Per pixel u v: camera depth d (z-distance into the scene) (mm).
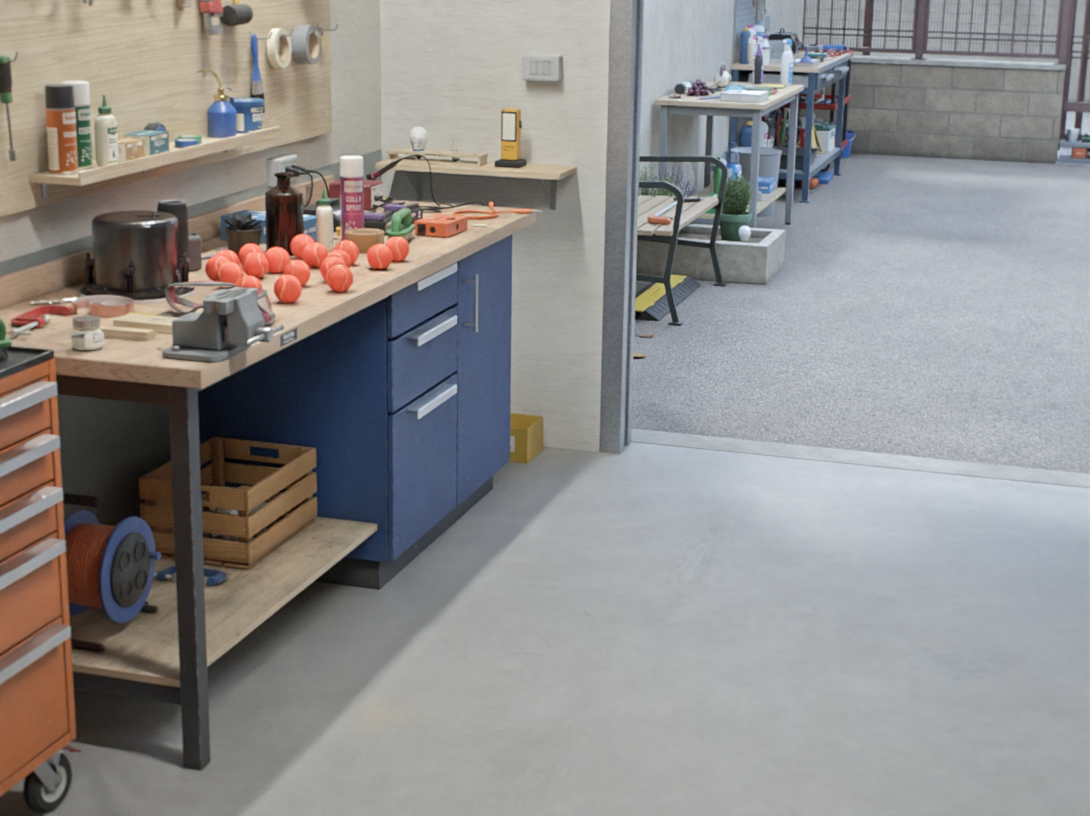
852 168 13550
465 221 5142
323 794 3734
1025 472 6023
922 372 7364
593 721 4096
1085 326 8271
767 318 8328
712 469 6005
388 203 5633
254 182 5244
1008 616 4764
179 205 4344
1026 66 13881
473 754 3924
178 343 3645
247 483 4833
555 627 4638
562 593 4874
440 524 5304
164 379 3560
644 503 5642
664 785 3797
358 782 3788
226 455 4832
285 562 4503
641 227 8105
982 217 11349
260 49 5126
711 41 11104
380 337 4667
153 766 3844
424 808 3682
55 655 3526
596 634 4597
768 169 11142
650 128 9804
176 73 4676
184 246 4372
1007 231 10838
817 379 7222
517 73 5939
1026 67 13883
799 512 5580
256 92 5067
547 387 6181
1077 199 12176
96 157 4206
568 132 5937
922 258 9906
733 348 7726
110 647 3963
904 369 7409
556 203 6009
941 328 8180
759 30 12034
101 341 3674
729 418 6629
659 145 9819
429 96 6050
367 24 5935
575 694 4238
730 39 11656
